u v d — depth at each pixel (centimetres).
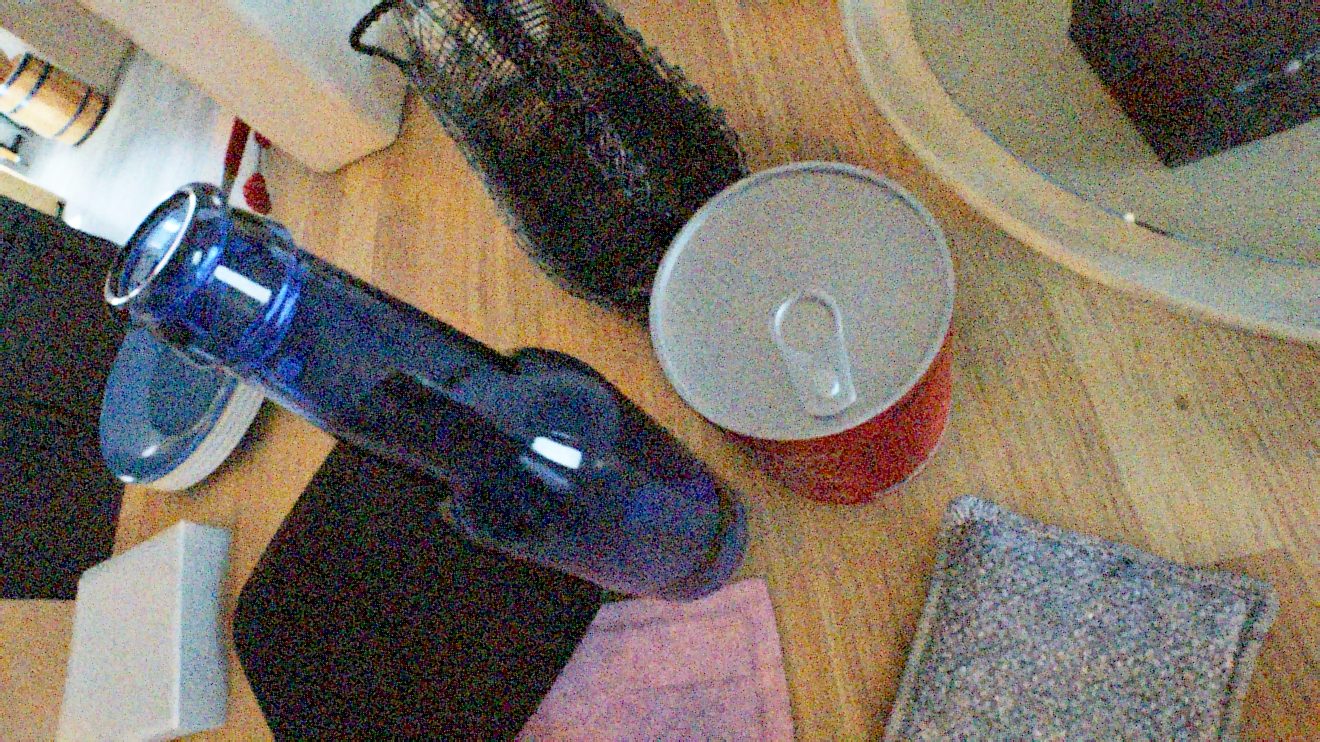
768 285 18.4
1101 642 18.4
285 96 42.4
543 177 37.4
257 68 39.9
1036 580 19.8
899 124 17.5
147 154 319.5
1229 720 17.1
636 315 31.5
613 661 26.6
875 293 17.0
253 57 39.0
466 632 28.6
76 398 150.3
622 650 26.7
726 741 23.7
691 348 18.6
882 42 19.7
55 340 149.7
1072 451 22.8
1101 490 21.9
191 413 42.0
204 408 41.5
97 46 400.6
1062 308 24.7
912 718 20.3
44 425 143.1
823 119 32.8
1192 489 20.6
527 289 36.6
